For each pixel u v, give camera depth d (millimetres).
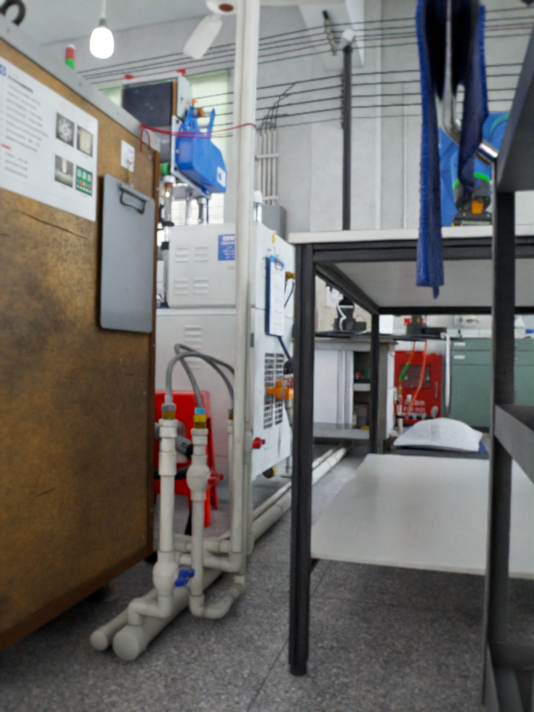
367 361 3926
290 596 1067
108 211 1247
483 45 466
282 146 5810
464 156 548
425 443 3174
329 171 5290
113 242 1270
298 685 1032
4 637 963
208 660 1116
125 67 6319
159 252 2760
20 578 1013
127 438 1372
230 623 1280
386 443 3853
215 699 982
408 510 1405
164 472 1113
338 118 5270
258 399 2368
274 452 2612
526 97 486
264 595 1441
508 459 763
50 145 1073
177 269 2409
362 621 1299
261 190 5868
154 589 1349
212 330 2362
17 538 1006
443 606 1382
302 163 5751
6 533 979
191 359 2383
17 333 1003
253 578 1555
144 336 1445
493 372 744
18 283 1003
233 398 1481
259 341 2370
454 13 487
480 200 1544
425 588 1495
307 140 5739
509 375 763
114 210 1271
